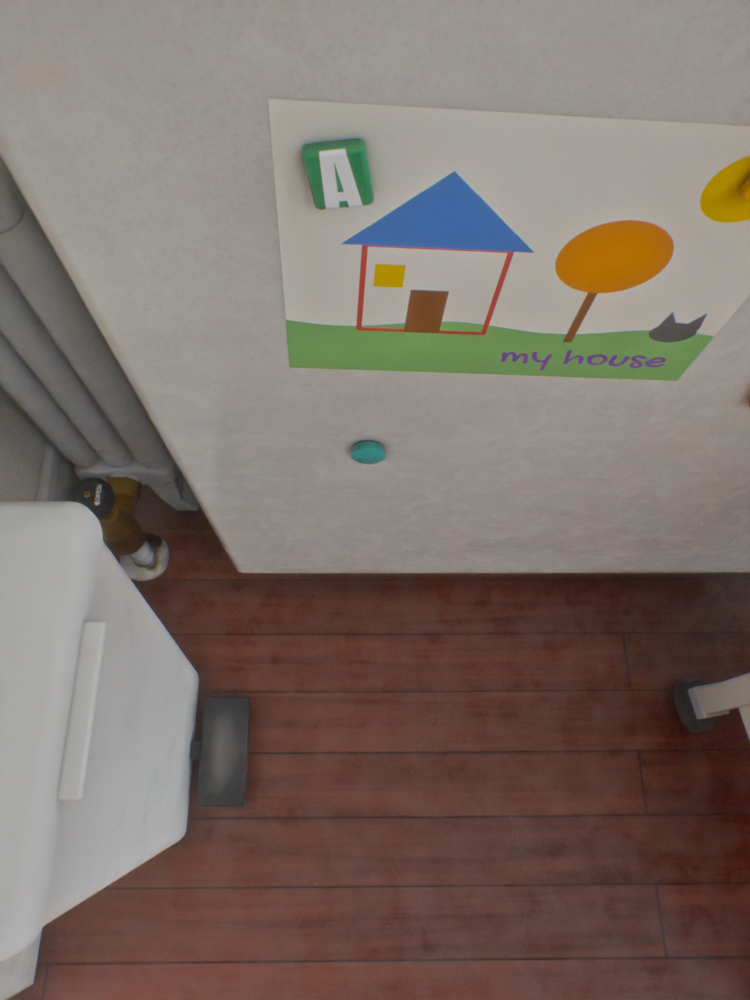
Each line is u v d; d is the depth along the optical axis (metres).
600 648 1.054
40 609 0.497
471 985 0.890
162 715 0.794
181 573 1.088
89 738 0.484
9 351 0.728
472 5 0.272
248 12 0.274
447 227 0.378
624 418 0.572
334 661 1.041
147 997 0.881
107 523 0.919
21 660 0.483
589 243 0.390
